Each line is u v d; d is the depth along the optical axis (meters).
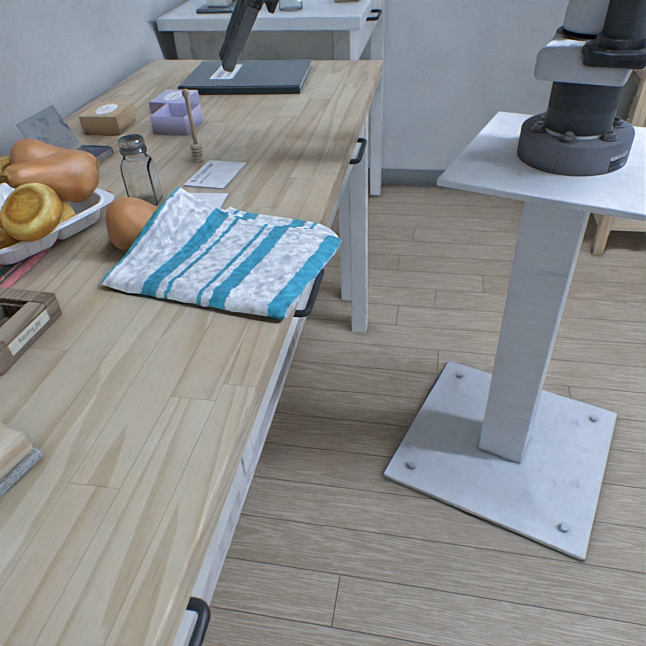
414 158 2.531
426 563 1.207
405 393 1.592
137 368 0.555
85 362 0.566
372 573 1.196
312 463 1.421
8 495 0.448
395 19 2.210
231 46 0.791
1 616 0.376
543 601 1.137
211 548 0.550
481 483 1.336
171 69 1.389
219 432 0.487
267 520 1.303
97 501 0.440
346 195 1.701
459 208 2.415
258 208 0.806
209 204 0.743
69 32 1.159
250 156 0.953
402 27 2.223
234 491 0.606
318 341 1.784
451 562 1.206
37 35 1.071
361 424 1.511
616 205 0.826
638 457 1.392
